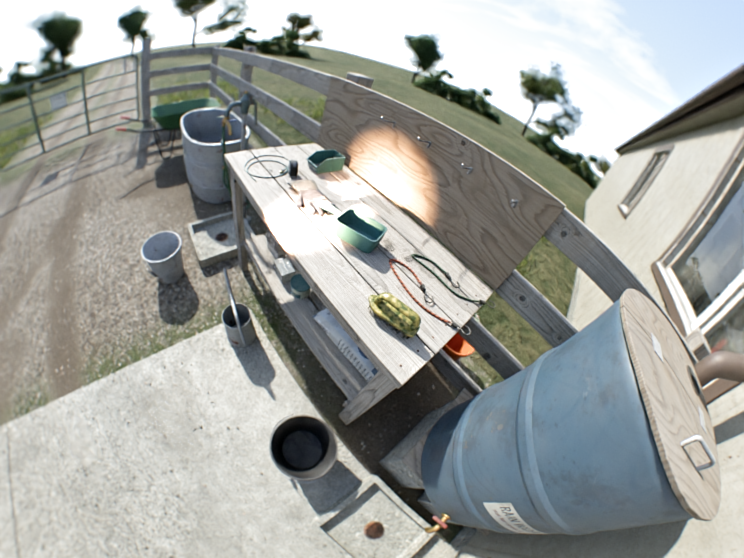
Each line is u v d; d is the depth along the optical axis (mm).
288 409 1117
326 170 1160
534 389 473
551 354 532
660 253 1182
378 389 722
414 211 1078
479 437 550
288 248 769
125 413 731
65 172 1487
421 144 932
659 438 149
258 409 1064
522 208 744
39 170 1276
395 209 1107
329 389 1262
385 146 1062
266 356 1275
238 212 1275
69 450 387
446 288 848
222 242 1674
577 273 3227
